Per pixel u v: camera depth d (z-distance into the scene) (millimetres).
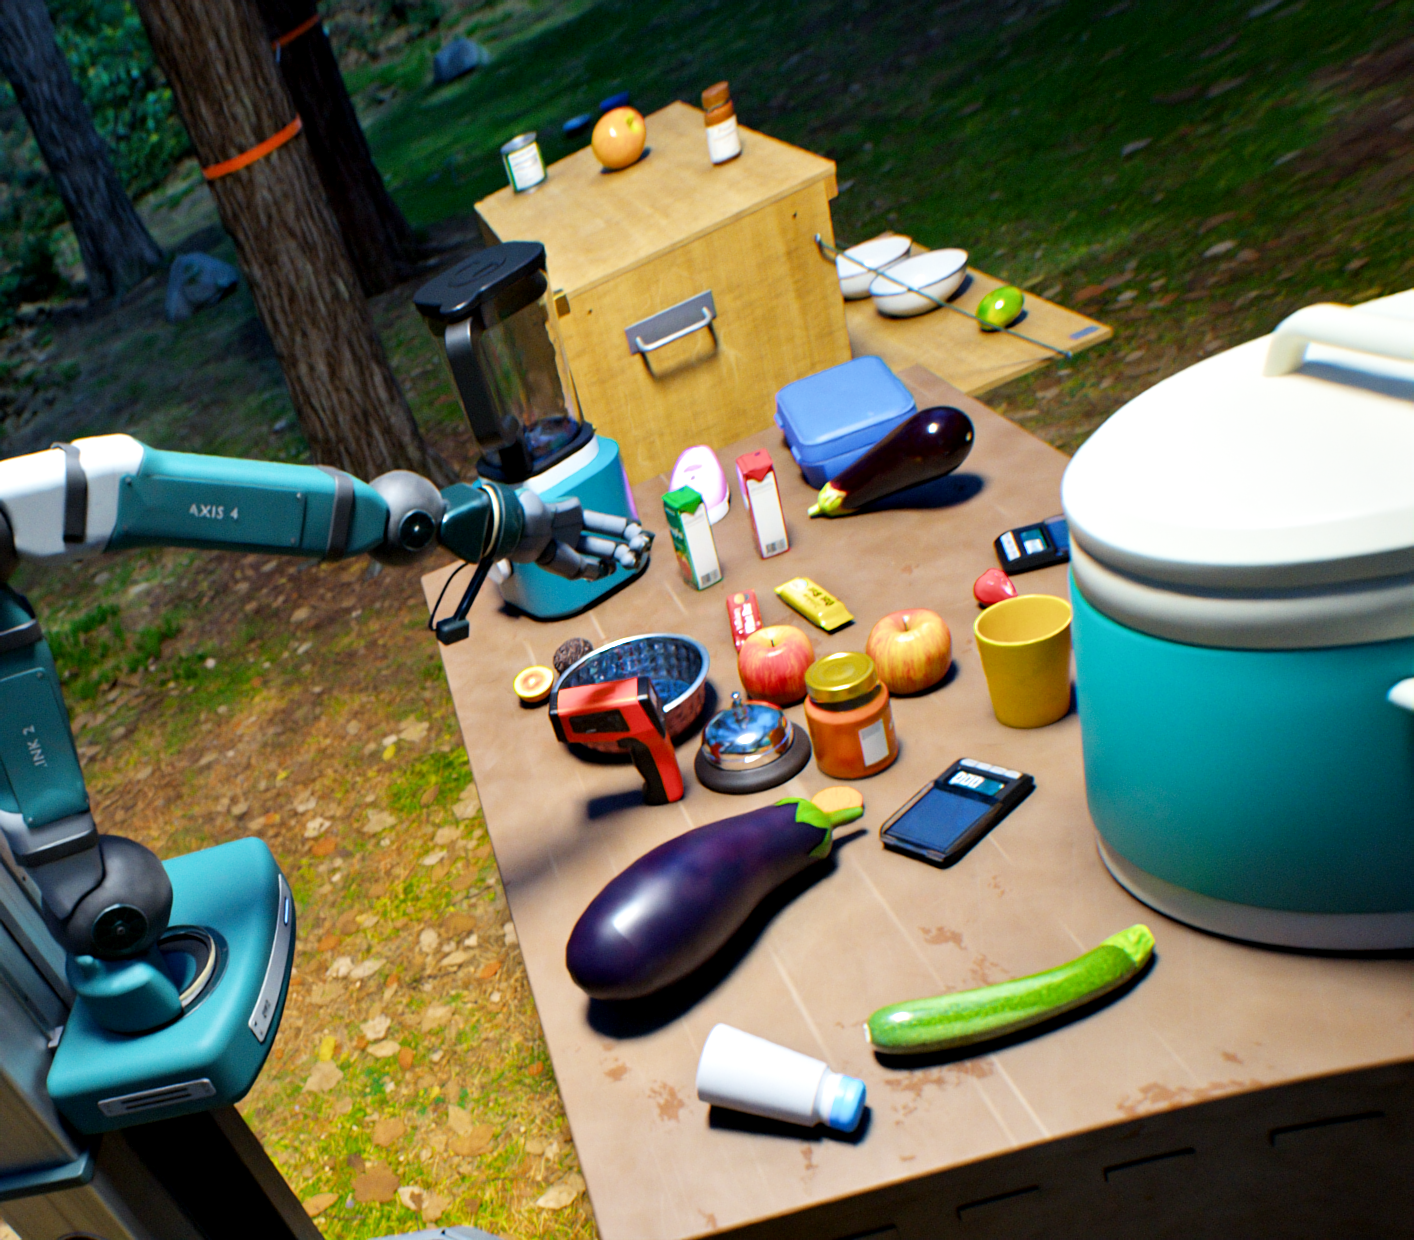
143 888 1064
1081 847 1033
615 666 1456
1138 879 956
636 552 1091
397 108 11358
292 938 1231
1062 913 992
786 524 1600
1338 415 772
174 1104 1108
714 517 1675
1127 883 974
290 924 1234
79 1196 1168
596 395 1944
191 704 3960
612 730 1232
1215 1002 889
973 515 1446
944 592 1361
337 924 2786
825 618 1391
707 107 1954
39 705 965
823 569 1490
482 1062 2299
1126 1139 889
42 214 14252
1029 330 2025
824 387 1674
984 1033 916
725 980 1079
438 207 7741
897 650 1227
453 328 1422
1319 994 868
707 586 1562
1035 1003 908
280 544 979
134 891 1059
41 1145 1149
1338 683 757
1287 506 732
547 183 2385
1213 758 827
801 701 1321
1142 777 883
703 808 1257
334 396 3987
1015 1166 876
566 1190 2017
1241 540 739
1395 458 725
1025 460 1486
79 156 9646
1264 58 4132
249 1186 1456
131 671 4361
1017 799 1090
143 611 4738
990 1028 913
